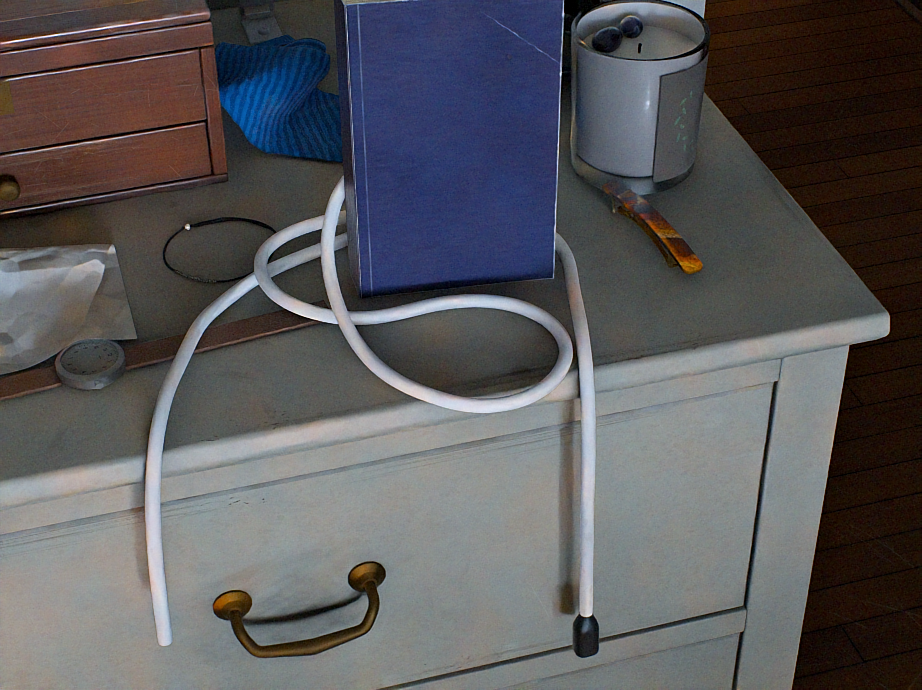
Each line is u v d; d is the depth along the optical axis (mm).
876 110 2816
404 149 881
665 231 957
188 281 949
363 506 912
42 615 892
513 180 904
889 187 2626
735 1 3141
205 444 839
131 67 968
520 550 968
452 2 834
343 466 890
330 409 859
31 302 932
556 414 911
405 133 875
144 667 937
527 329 912
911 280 2427
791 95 2858
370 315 910
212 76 987
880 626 1896
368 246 914
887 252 2484
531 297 935
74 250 957
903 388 2232
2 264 947
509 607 994
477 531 948
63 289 942
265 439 846
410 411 863
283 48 1093
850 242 2506
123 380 879
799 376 947
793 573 1049
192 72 982
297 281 949
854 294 935
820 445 986
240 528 896
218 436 843
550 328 903
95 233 989
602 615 1022
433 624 984
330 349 899
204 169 1022
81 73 961
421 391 859
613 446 939
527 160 897
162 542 886
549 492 946
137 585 899
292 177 1036
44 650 908
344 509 909
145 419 854
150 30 959
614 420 928
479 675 1021
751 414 956
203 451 839
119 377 881
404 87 859
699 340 903
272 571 921
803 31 3044
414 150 882
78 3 968
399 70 852
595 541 981
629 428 935
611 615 1024
